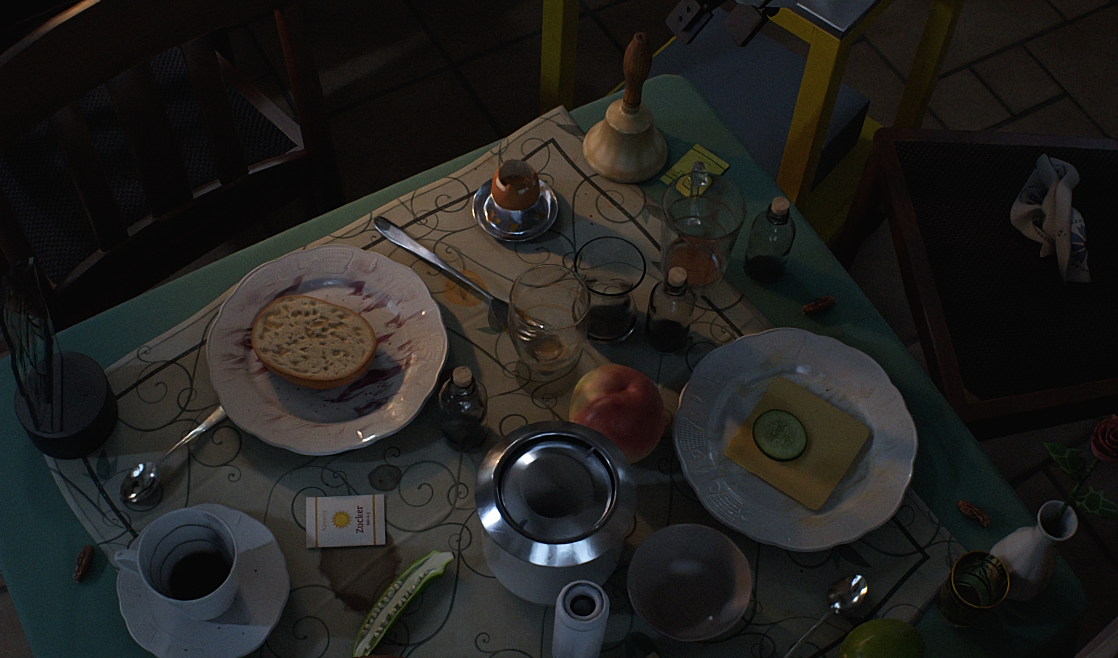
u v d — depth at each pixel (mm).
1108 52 2500
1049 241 1621
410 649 1081
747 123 1939
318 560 1119
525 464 1032
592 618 965
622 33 2461
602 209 1315
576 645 993
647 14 2489
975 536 1147
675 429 1170
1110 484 2010
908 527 1149
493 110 2354
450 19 2466
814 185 1993
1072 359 1574
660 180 1337
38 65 1221
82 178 1340
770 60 2005
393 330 1230
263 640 1058
